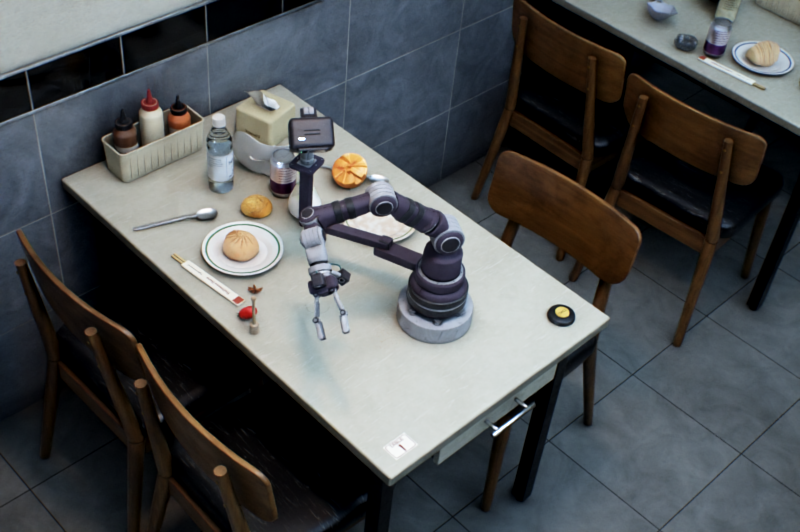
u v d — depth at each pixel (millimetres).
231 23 2909
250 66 3048
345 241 2695
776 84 3373
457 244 2335
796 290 3799
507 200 2981
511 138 4285
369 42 3354
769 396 3431
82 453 3071
